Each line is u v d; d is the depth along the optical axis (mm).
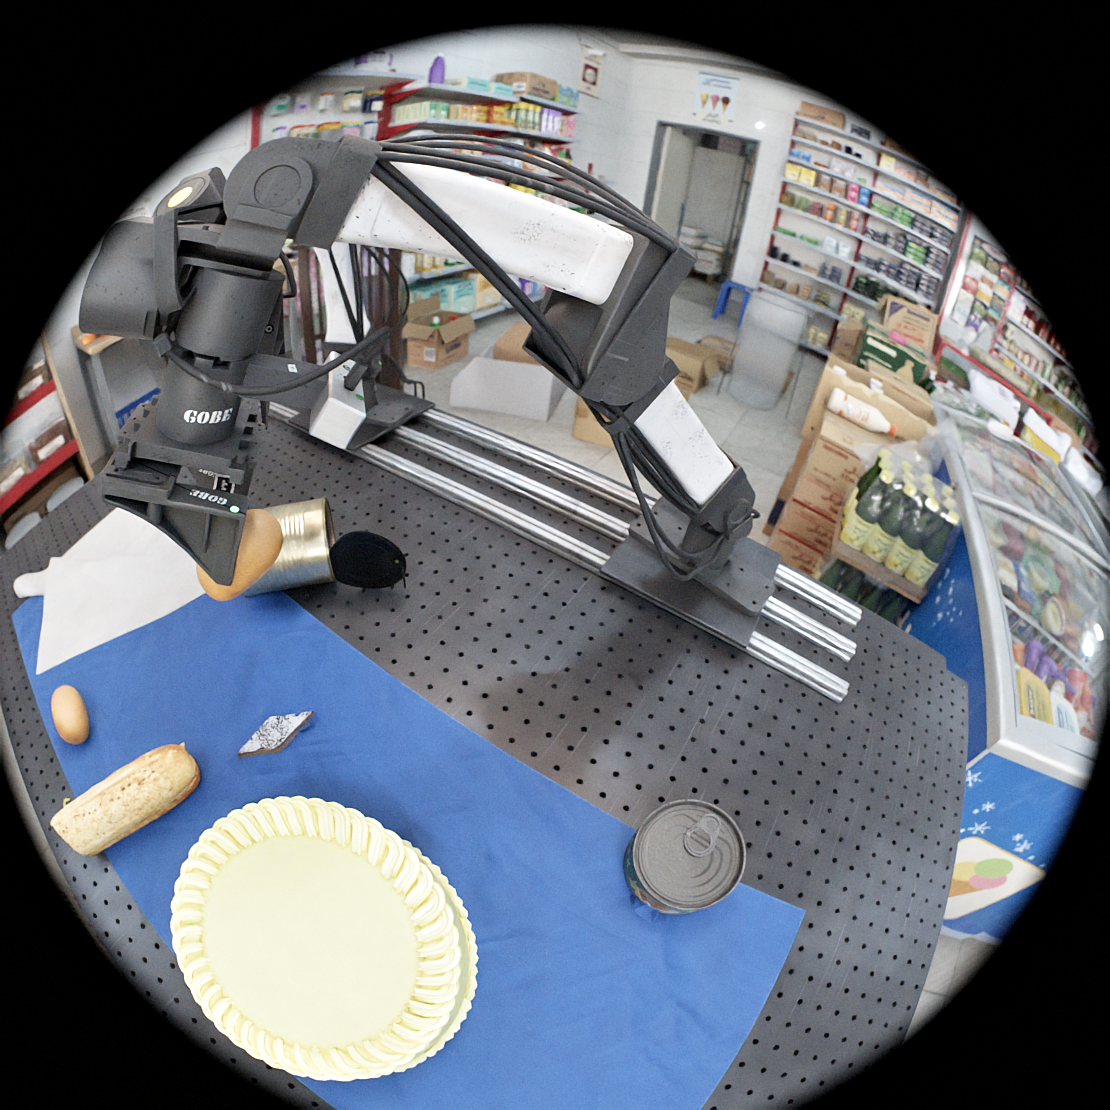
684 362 2767
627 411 360
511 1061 271
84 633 473
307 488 709
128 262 143
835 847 416
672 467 454
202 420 229
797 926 359
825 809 446
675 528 665
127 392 1643
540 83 2121
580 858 405
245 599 554
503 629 570
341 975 256
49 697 399
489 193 215
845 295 3670
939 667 594
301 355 2205
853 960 328
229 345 209
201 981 215
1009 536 980
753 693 542
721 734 504
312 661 510
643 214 257
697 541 592
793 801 453
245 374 237
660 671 552
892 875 388
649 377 337
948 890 365
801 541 1551
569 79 2590
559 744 482
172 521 252
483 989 315
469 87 1806
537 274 267
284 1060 192
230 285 184
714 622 573
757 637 573
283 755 433
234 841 303
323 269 572
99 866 296
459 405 2410
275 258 180
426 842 400
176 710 439
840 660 587
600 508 736
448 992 255
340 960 264
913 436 1362
